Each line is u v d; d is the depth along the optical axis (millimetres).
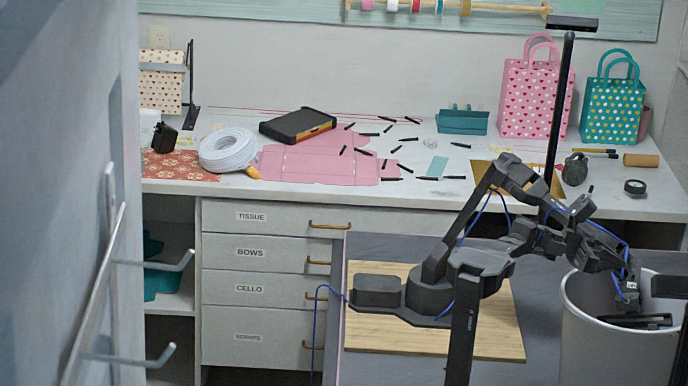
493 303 2690
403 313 2609
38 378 689
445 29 3477
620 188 3199
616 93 3417
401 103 3609
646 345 2198
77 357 778
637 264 2345
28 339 657
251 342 3301
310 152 3305
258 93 3602
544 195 2402
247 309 3251
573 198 3121
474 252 1982
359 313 2616
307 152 3304
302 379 3636
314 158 3267
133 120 1060
